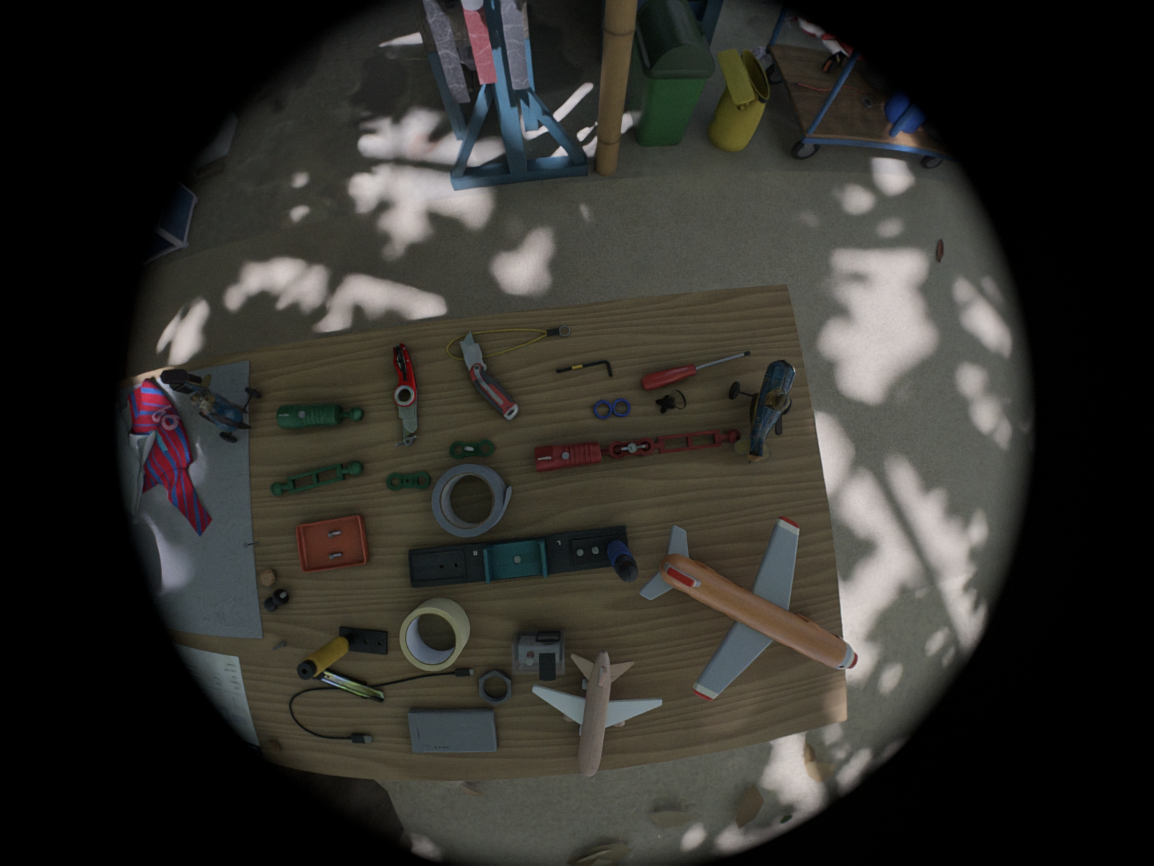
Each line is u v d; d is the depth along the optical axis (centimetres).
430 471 65.6
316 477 63.9
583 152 161.9
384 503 64.9
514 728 60.3
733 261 155.8
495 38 97.5
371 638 61.4
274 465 65.6
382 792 128.5
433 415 66.8
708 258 155.8
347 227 157.6
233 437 65.0
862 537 141.9
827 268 155.7
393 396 65.6
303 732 59.5
